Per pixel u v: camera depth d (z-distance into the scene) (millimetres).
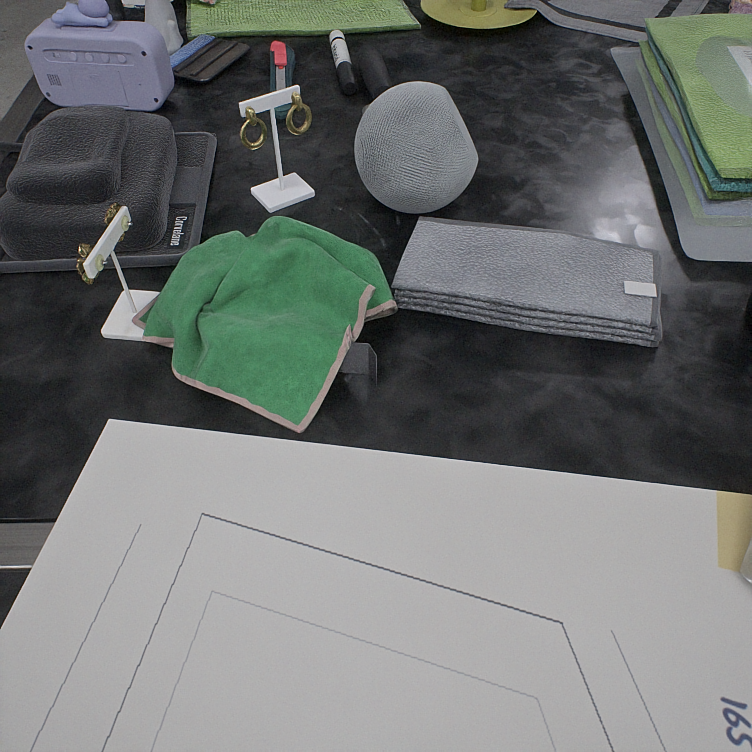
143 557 391
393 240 585
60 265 555
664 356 493
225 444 442
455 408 463
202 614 368
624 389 473
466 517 405
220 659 353
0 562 393
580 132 698
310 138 696
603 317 486
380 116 555
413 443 445
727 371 483
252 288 478
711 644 355
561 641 357
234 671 349
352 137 696
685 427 451
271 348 458
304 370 459
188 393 474
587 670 347
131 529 402
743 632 359
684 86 638
